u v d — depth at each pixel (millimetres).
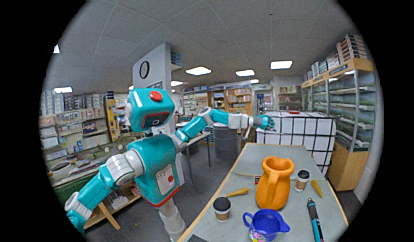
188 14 892
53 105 1070
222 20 1041
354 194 623
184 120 6335
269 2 660
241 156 902
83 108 1901
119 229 707
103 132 2406
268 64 2650
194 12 872
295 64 2387
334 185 929
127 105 278
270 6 713
